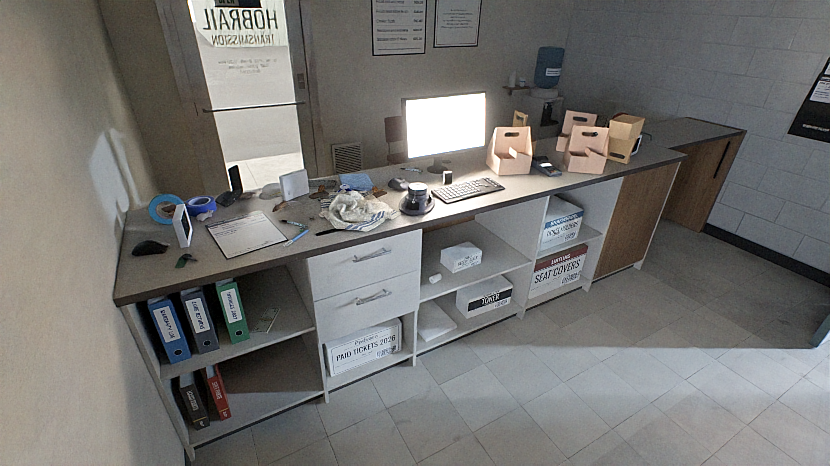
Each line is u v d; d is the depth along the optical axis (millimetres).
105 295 1186
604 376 2182
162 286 1298
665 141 2835
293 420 1912
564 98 4615
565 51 4460
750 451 1830
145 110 2820
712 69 3269
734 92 3173
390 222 1707
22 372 666
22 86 971
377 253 1692
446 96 1998
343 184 1993
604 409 2004
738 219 3348
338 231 1631
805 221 2969
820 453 1830
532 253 2317
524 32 4090
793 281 2990
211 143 3124
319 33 3149
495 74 4148
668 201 3767
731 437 1888
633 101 3909
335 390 2057
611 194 2472
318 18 3097
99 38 2182
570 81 4492
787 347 2402
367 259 1680
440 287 2096
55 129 1124
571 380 2154
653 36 3610
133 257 1436
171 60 2759
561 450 1814
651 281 2948
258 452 1774
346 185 1926
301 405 1983
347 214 1662
